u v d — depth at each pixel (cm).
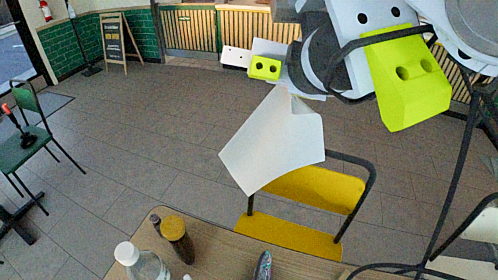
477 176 153.9
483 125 208.0
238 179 44.5
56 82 287.9
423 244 113.3
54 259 101.1
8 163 99.6
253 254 46.0
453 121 222.4
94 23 318.2
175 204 138.7
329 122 211.7
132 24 297.3
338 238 73.0
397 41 9.9
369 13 10.2
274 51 22.3
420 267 15.7
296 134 44.5
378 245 116.0
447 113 229.5
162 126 203.0
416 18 10.4
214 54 293.5
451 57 9.0
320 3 13.6
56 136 189.5
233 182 154.3
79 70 322.3
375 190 148.0
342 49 10.1
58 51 276.0
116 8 285.6
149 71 306.4
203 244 47.5
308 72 16.9
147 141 186.1
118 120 210.5
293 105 33.9
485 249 65.4
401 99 9.1
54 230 115.3
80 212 128.0
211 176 158.0
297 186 69.5
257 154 43.4
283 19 20.6
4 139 182.8
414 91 9.1
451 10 5.7
